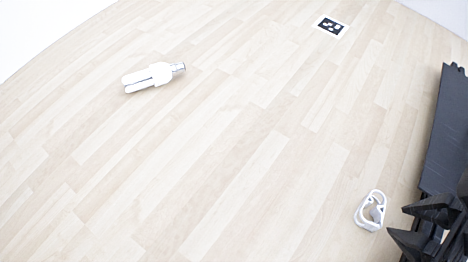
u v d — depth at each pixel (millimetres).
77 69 541
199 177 422
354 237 377
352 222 390
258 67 560
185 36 607
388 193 417
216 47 589
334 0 743
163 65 494
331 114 502
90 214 376
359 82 554
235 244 368
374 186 424
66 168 415
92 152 434
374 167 444
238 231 379
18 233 345
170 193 405
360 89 543
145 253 353
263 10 682
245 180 423
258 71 553
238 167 434
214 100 506
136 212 385
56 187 395
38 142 438
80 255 341
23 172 403
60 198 385
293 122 487
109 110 484
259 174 429
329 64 579
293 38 621
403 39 664
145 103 496
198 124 475
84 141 445
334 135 476
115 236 362
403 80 570
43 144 436
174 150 445
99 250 349
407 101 534
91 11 642
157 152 442
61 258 335
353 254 363
